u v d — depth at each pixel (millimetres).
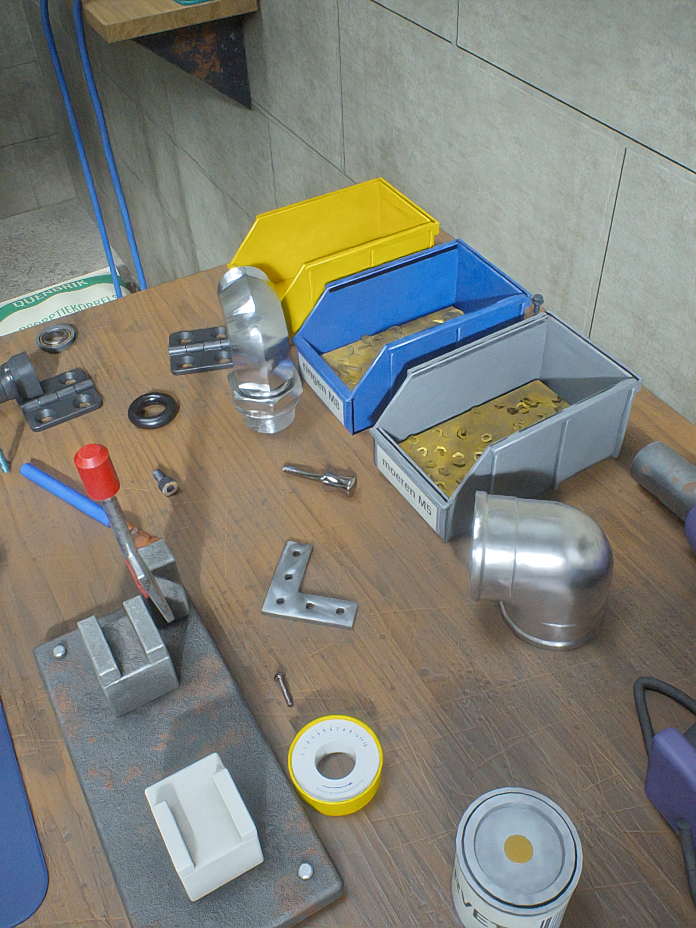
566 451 616
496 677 528
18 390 706
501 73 734
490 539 499
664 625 550
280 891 430
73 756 484
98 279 2291
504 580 501
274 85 1147
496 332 647
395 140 928
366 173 1013
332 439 680
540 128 717
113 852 446
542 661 534
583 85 656
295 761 478
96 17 1035
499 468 582
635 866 448
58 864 458
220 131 1396
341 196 807
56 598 581
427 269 738
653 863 448
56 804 481
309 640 551
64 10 2015
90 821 474
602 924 429
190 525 622
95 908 442
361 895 442
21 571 598
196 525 622
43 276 2511
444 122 835
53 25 2177
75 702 507
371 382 656
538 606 514
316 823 469
